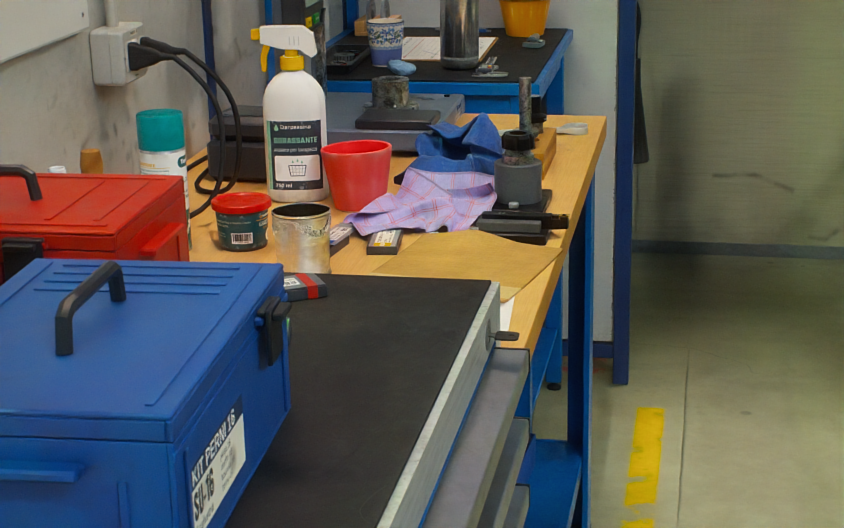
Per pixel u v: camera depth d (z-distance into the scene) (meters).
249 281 1.132
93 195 1.427
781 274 4.837
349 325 1.399
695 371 4.057
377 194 2.318
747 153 4.928
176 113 2.098
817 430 3.674
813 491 3.360
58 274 1.162
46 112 2.114
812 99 4.838
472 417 1.338
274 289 1.150
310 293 1.471
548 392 3.938
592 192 2.937
